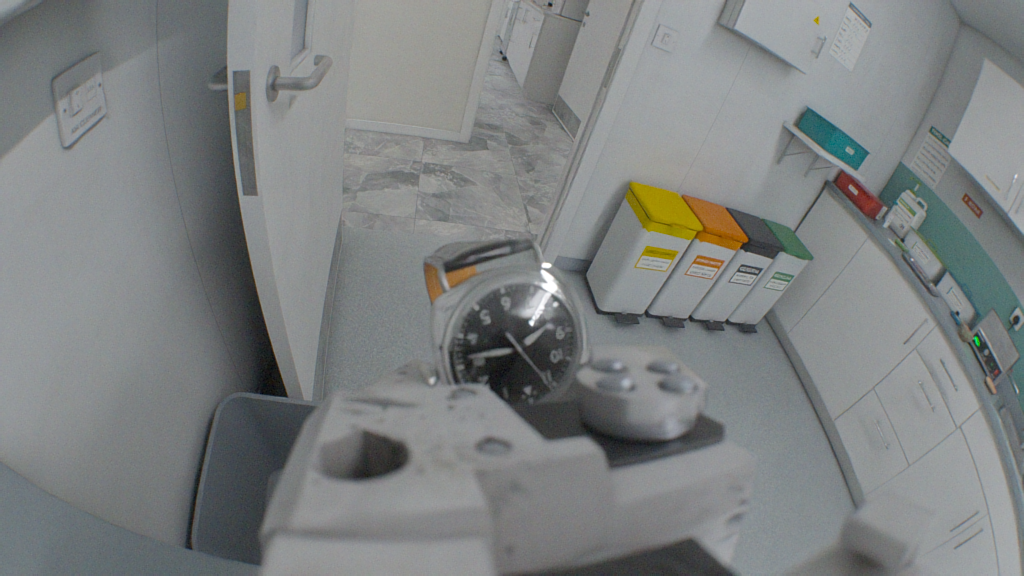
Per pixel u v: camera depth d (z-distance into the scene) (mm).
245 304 969
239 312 928
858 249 1536
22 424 184
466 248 108
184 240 602
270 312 669
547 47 3412
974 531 590
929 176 1422
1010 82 546
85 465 294
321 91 809
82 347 320
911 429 1117
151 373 504
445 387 71
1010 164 703
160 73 401
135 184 416
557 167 2801
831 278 1701
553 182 2619
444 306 100
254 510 824
